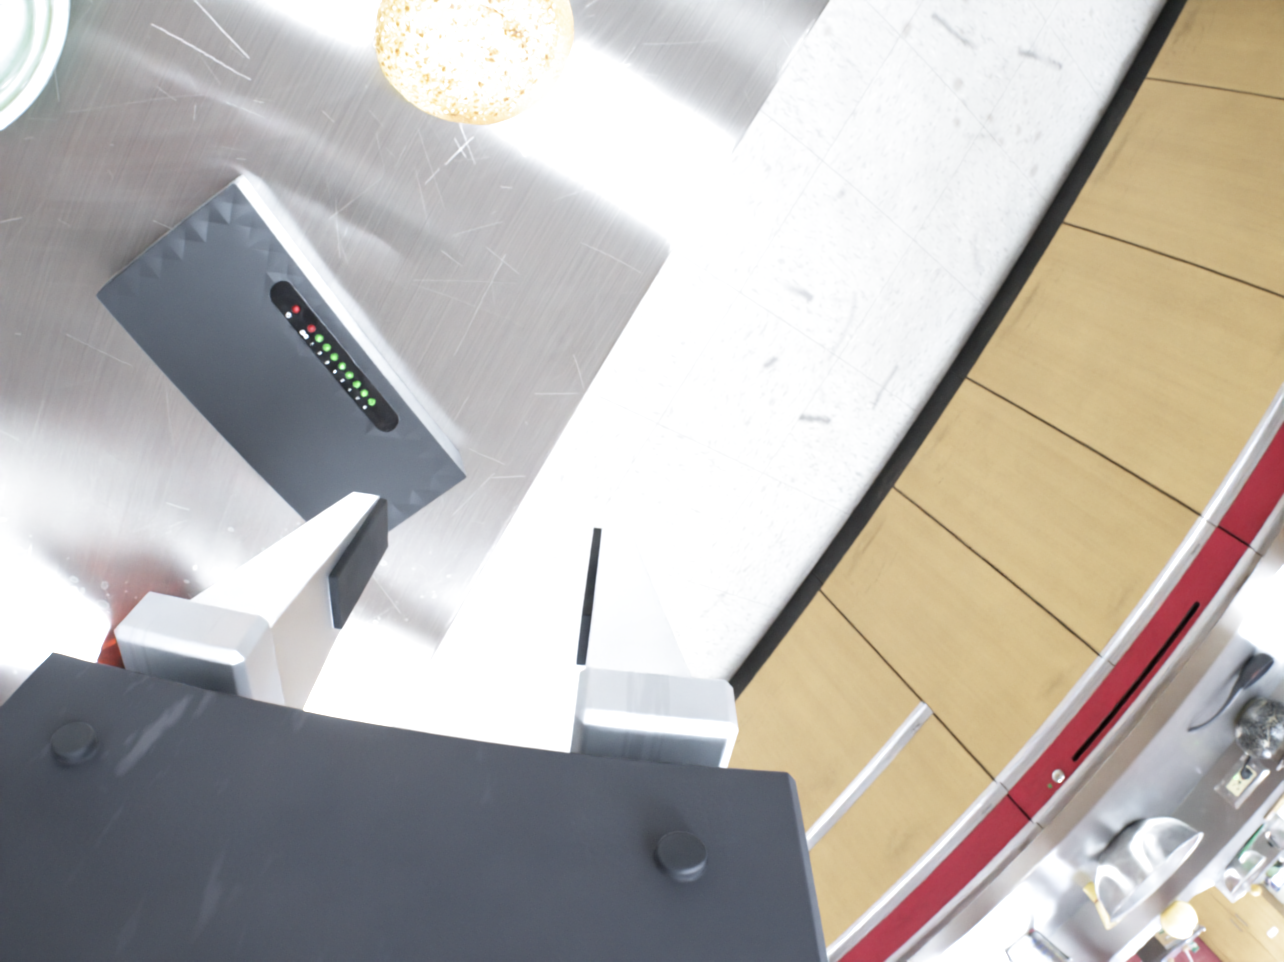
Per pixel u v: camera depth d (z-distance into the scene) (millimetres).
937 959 1145
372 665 386
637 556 154
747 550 1742
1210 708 1100
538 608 1592
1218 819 1309
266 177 263
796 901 76
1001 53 1377
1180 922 1289
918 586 1528
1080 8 1391
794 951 70
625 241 332
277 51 242
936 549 1524
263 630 105
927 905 1227
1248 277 1130
